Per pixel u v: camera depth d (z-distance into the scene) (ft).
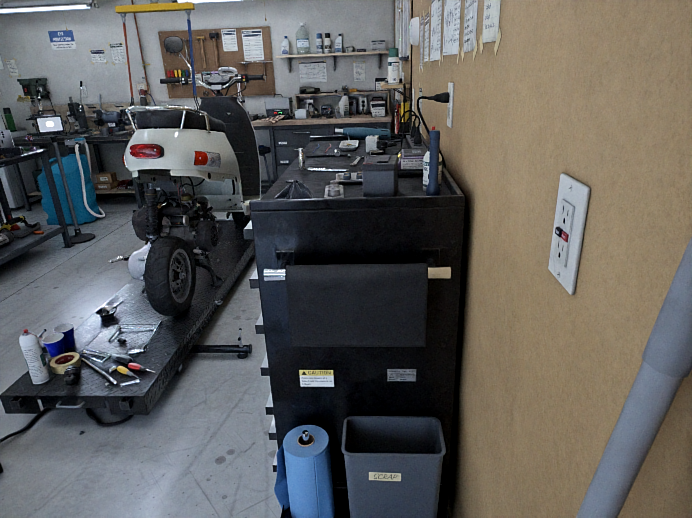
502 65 2.522
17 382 6.658
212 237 8.873
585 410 1.561
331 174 4.411
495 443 2.790
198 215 9.015
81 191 15.657
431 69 5.721
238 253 11.071
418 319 3.333
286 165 16.680
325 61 17.065
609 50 1.368
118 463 6.013
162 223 8.595
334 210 3.358
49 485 5.729
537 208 2.002
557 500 1.820
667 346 0.939
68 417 6.869
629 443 1.029
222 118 10.737
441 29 4.815
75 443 6.373
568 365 1.696
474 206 3.299
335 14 16.489
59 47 17.416
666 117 1.104
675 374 0.946
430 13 5.745
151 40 17.148
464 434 3.815
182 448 6.212
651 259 1.172
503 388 2.592
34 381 6.575
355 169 4.585
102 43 17.283
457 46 3.879
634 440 1.023
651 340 0.975
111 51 17.364
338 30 16.671
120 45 17.270
